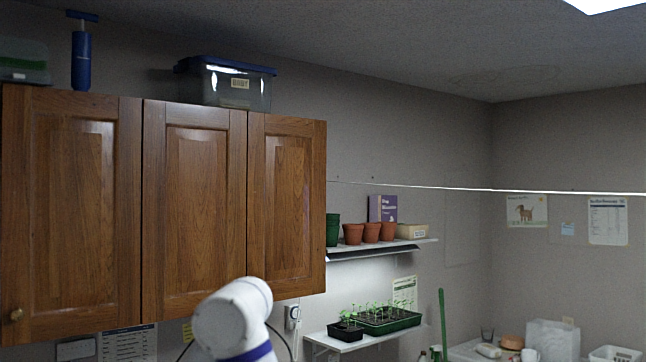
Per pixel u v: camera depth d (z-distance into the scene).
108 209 1.432
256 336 0.974
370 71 2.499
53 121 1.336
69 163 1.358
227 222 1.686
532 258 3.166
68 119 1.362
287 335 2.246
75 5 1.582
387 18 1.707
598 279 2.854
